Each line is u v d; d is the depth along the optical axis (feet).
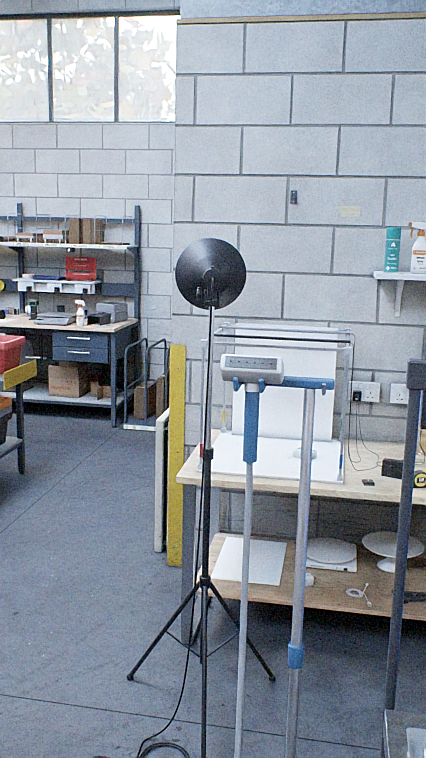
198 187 11.452
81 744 8.350
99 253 23.127
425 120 10.672
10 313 23.511
